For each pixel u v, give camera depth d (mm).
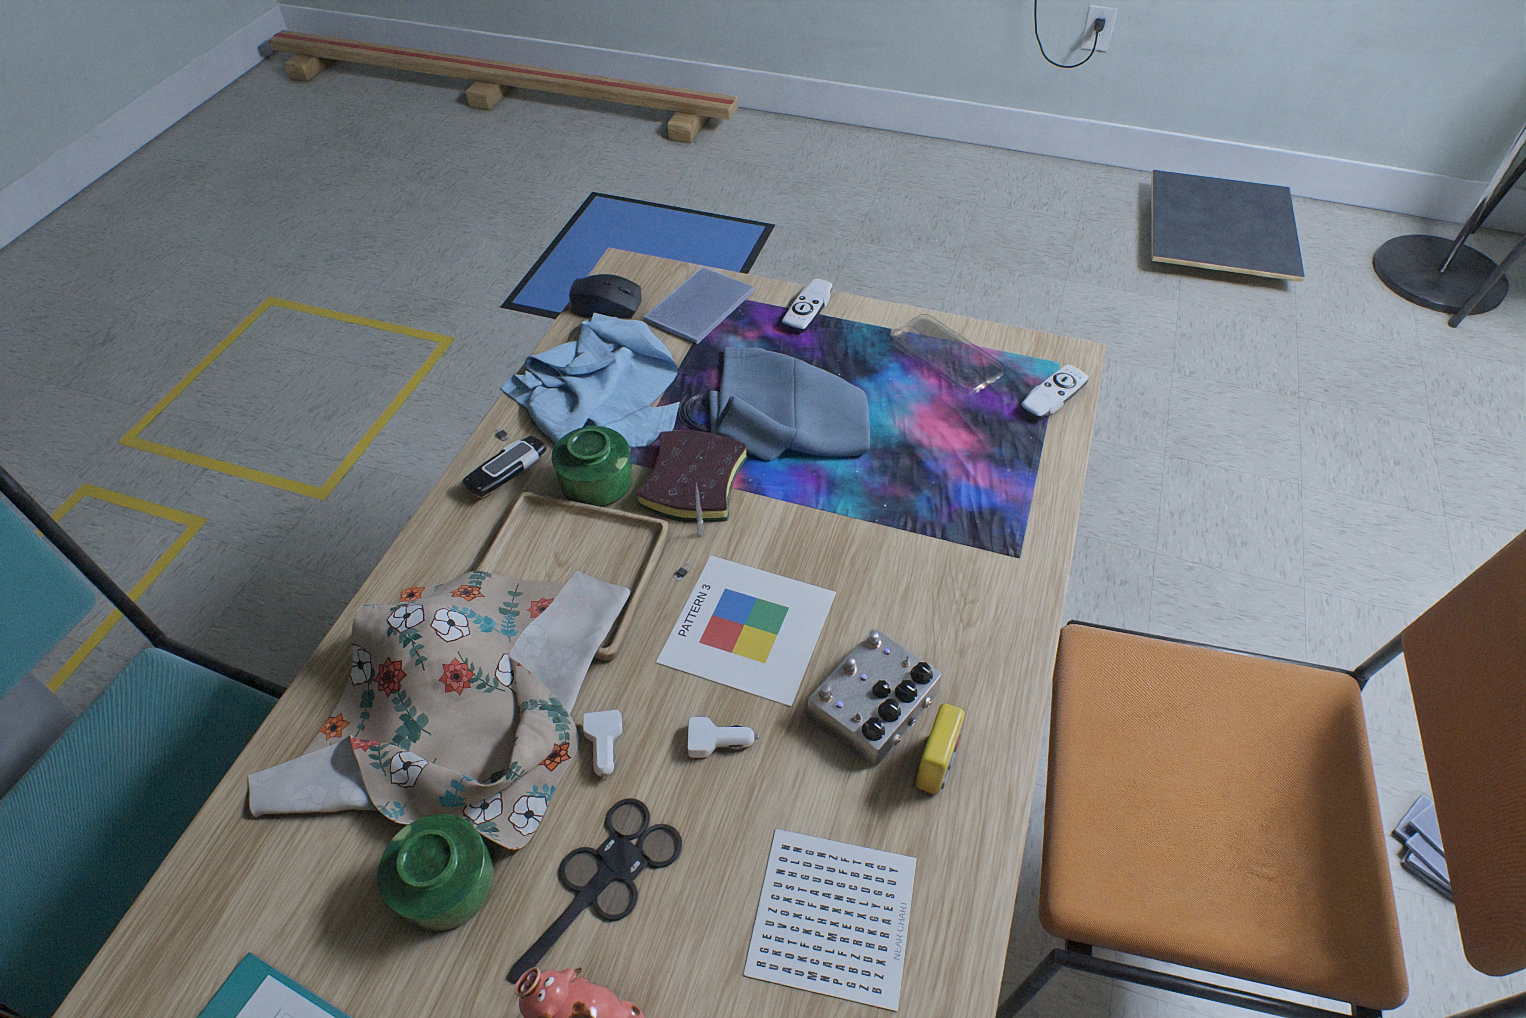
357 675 1065
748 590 1161
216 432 2395
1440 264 2707
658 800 996
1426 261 2742
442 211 3004
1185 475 2263
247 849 967
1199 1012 1531
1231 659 1416
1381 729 1841
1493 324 2600
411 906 875
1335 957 1150
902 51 3085
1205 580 2070
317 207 3029
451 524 1234
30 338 2641
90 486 2285
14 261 2873
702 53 3306
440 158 3204
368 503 2240
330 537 2176
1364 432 2346
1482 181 2806
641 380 1396
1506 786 1045
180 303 2729
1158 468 2278
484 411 2430
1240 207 2847
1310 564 2094
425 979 887
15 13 2801
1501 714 1081
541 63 3515
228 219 2995
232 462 2329
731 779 1009
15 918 1197
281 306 2712
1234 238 2748
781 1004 870
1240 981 1559
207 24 3431
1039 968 1243
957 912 920
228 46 3520
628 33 3338
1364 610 2015
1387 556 2105
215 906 931
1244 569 2087
